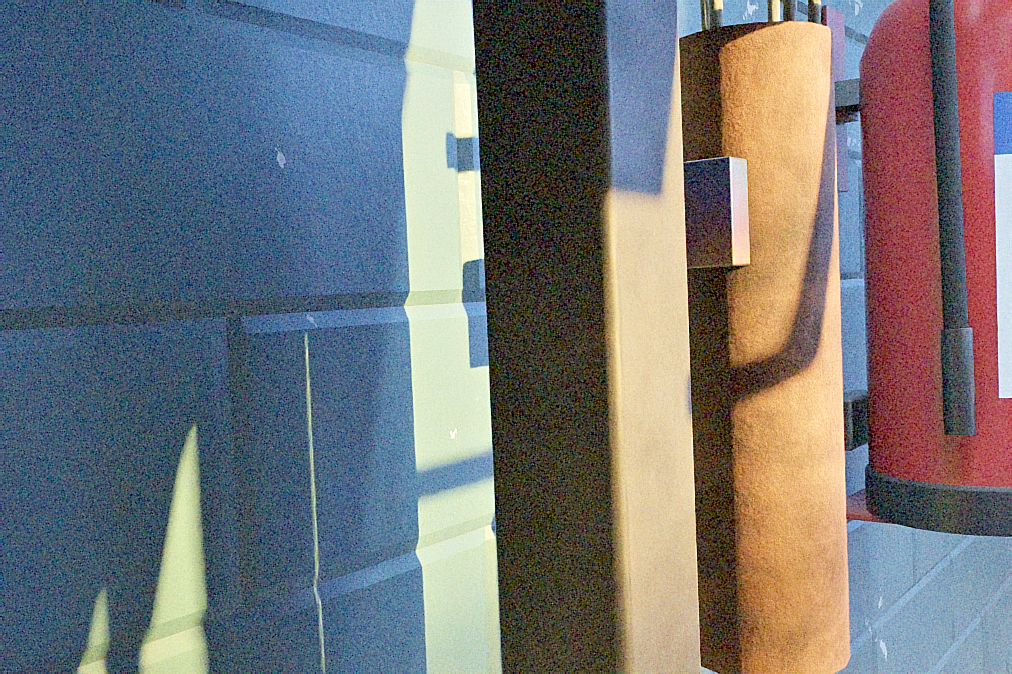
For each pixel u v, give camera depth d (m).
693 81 0.384
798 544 0.380
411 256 0.401
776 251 0.375
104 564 0.296
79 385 0.291
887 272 0.705
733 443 0.383
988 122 0.653
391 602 0.392
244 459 0.338
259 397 0.342
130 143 0.303
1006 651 1.275
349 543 0.375
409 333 0.401
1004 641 1.266
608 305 0.294
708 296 0.385
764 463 0.379
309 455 0.360
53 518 0.284
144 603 0.307
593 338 0.297
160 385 0.312
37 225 0.280
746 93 0.373
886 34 0.699
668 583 0.318
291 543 0.353
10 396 0.275
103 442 0.297
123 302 0.301
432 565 0.411
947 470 0.678
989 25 0.650
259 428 0.342
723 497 0.387
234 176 0.333
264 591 0.345
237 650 0.335
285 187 0.350
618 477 0.296
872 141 0.714
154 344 0.310
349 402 0.375
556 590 0.312
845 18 0.810
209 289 0.325
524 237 0.310
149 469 0.308
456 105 0.428
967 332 0.647
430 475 0.411
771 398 0.377
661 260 0.315
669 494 0.319
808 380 0.379
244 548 0.339
